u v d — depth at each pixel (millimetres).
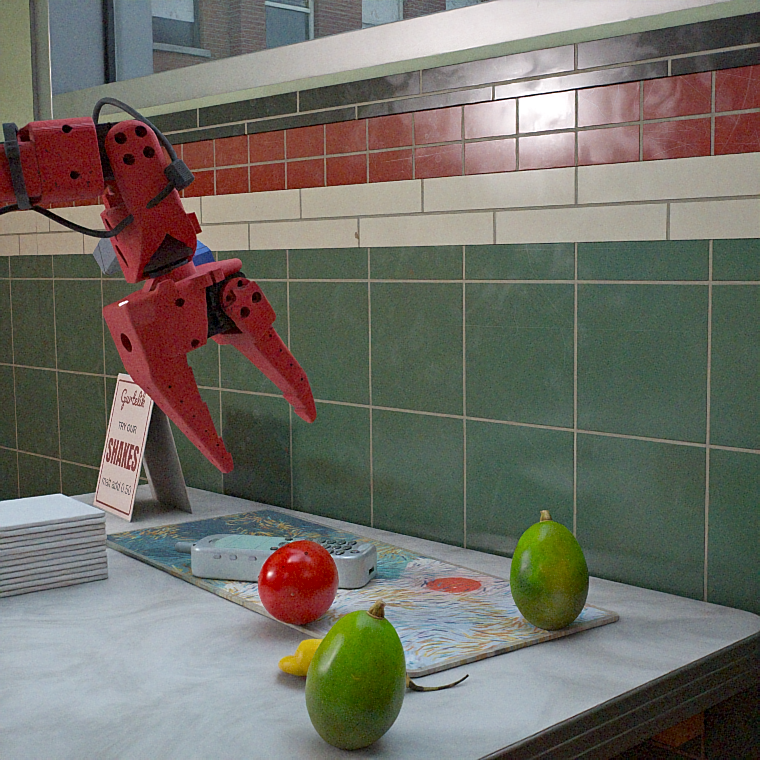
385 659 541
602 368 839
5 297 1481
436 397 958
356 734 541
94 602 802
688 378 790
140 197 541
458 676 651
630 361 822
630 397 824
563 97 845
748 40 740
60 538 839
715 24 755
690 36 768
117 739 570
